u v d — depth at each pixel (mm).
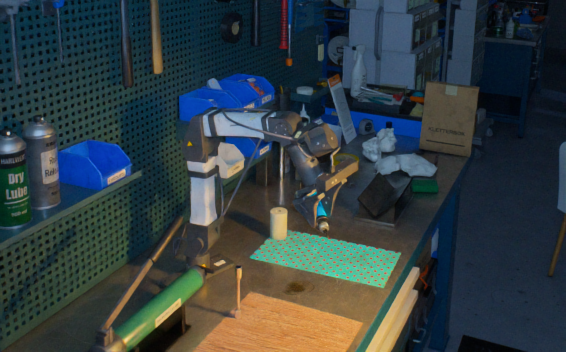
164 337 1452
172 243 1879
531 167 5010
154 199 1845
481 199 4388
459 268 3495
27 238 1424
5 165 1221
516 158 5193
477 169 4926
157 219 1870
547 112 6528
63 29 1450
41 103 1416
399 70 3426
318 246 1891
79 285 1597
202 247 1655
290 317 1551
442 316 2777
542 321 3052
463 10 4953
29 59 1371
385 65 3451
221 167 1958
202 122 1577
